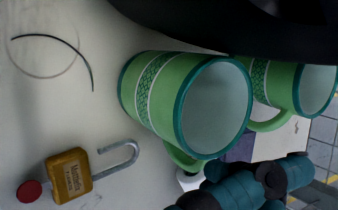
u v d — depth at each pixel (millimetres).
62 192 303
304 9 144
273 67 359
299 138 588
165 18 222
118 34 318
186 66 256
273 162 139
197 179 380
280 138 548
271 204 148
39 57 277
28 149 290
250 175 136
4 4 252
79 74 303
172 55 286
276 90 359
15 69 268
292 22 146
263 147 522
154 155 383
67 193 306
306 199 627
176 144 265
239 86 296
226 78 302
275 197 135
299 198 639
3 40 257
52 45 281
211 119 321
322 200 601
